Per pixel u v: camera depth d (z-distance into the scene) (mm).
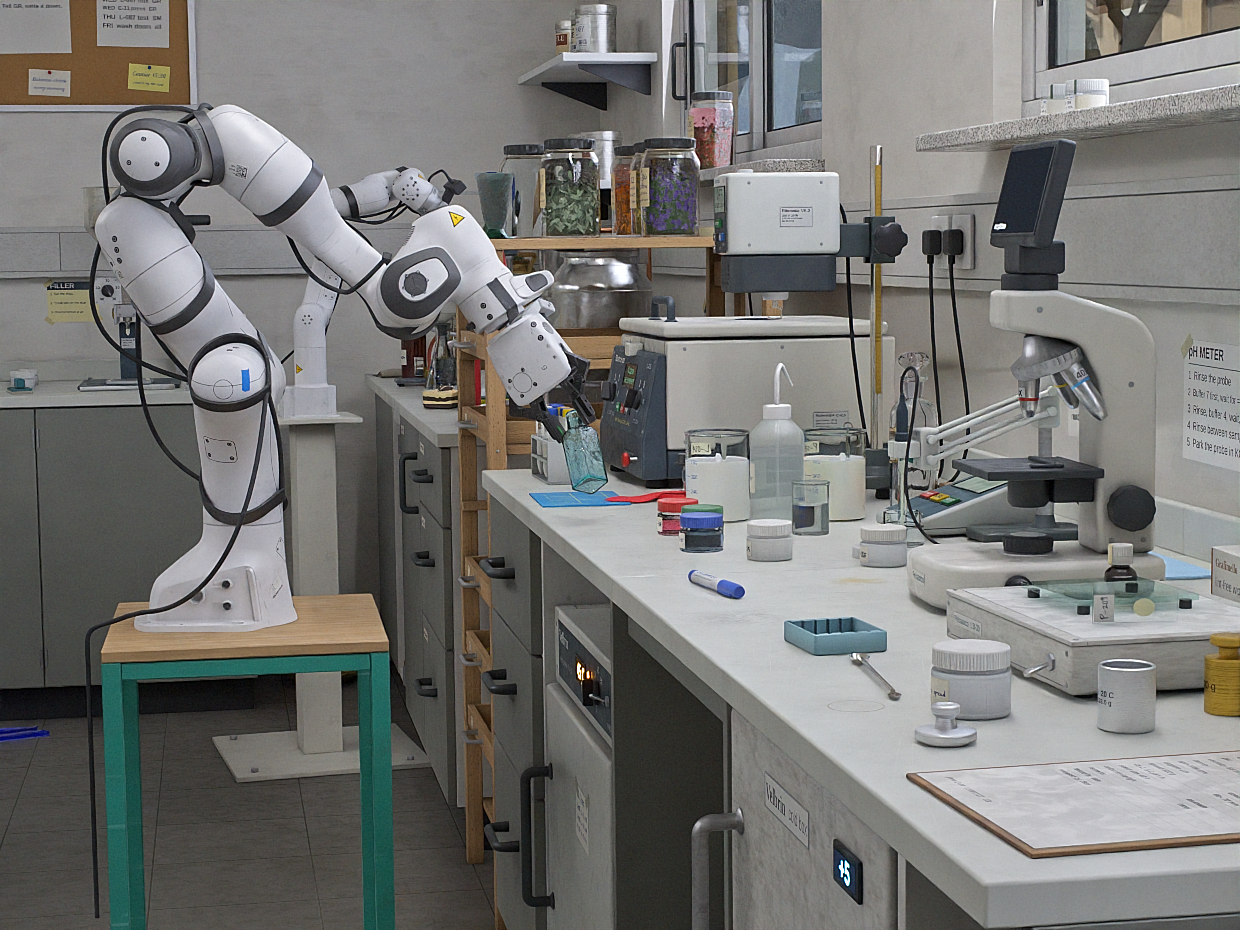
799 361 3595
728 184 3288
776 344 3584
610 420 3812
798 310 4695
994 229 2442
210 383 3002
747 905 2129
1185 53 2918
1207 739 1750
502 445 4148
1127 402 2372
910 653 2129
